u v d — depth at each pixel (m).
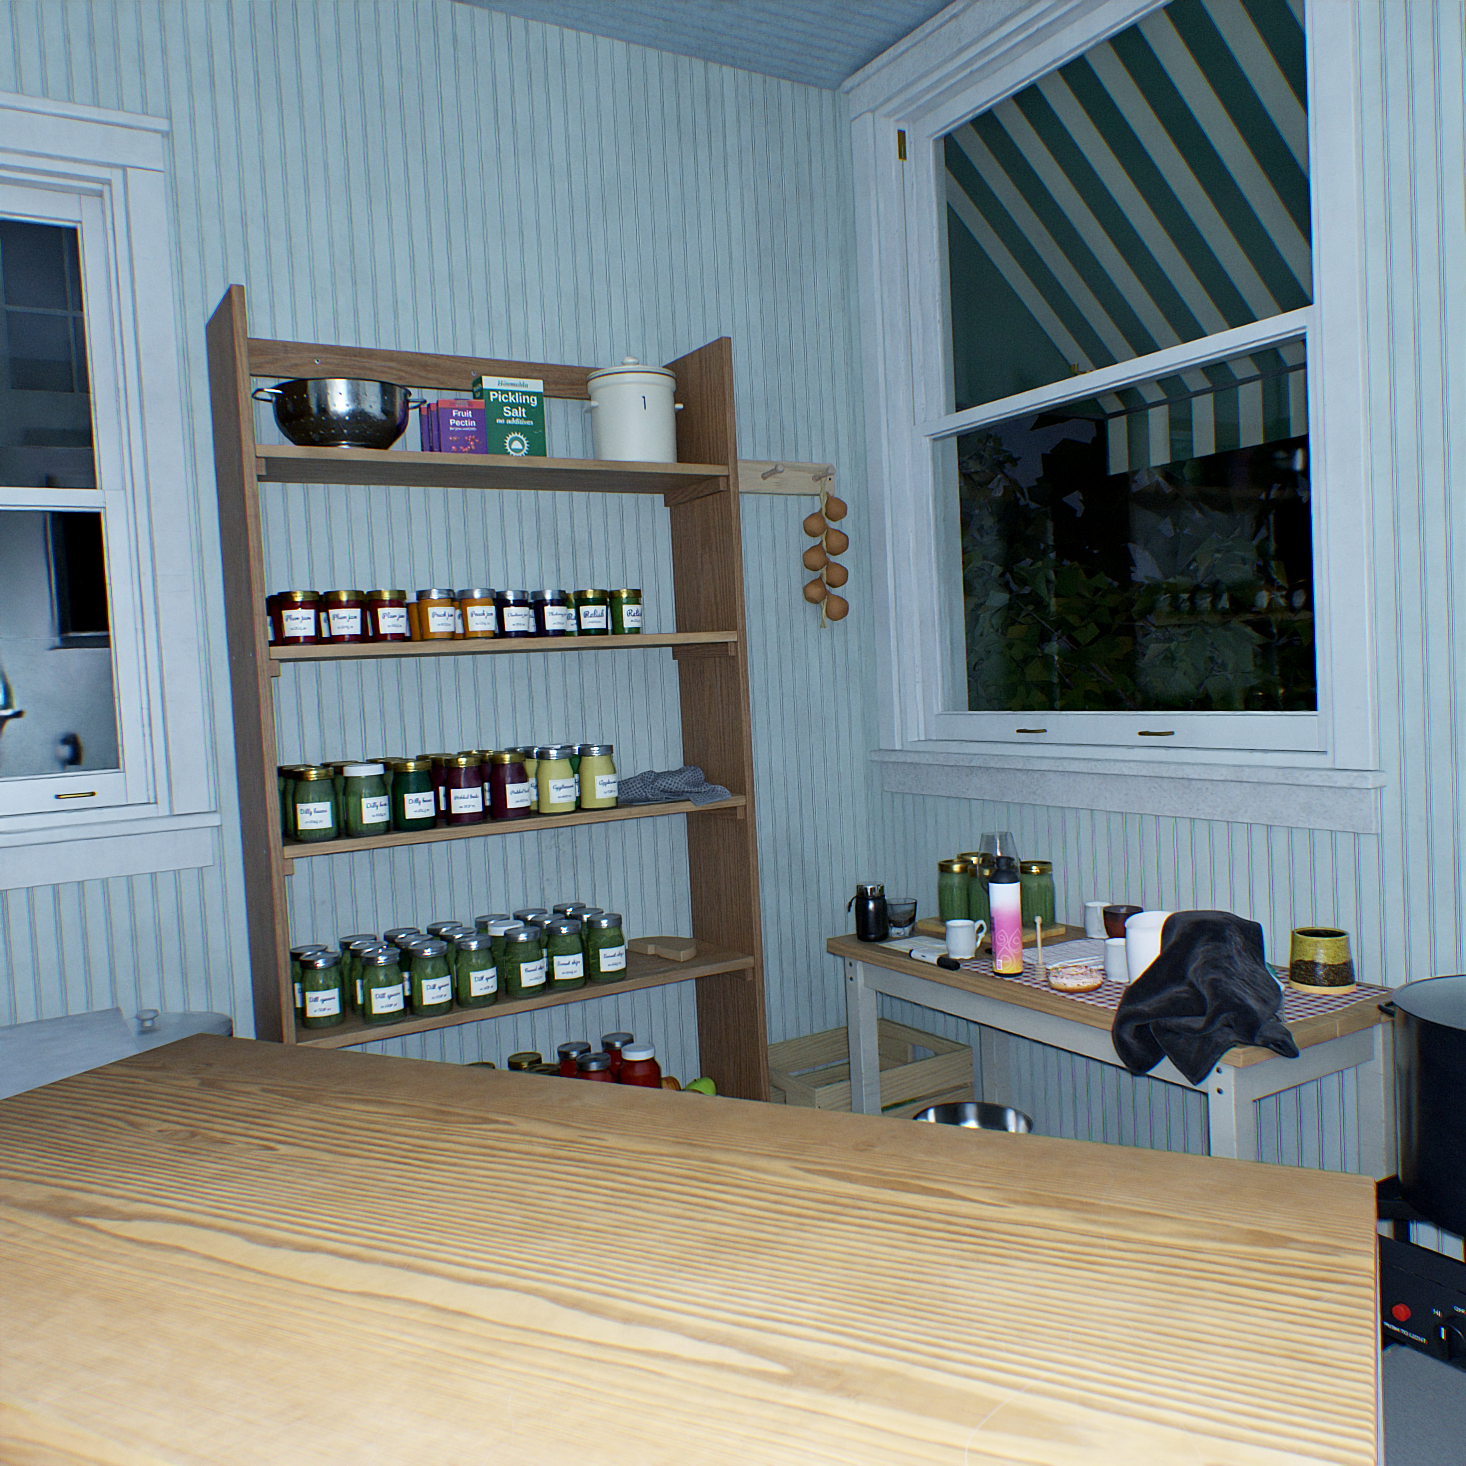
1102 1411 0.548
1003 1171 0.809
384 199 2.576
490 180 2.692
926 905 3.063
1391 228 1.972
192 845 2.390
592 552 2.826
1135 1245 0.699
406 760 2.411
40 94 2.258
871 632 3.175
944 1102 2.864
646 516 2.895
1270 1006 1.800
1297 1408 0.542
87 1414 0.587
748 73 3.019
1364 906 2.089
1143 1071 1.863
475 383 2.588
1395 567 2.004
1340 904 2.125
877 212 3.041
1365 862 2.082
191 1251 0.755
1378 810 2.056
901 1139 0.873
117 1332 0.663
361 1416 0.574
